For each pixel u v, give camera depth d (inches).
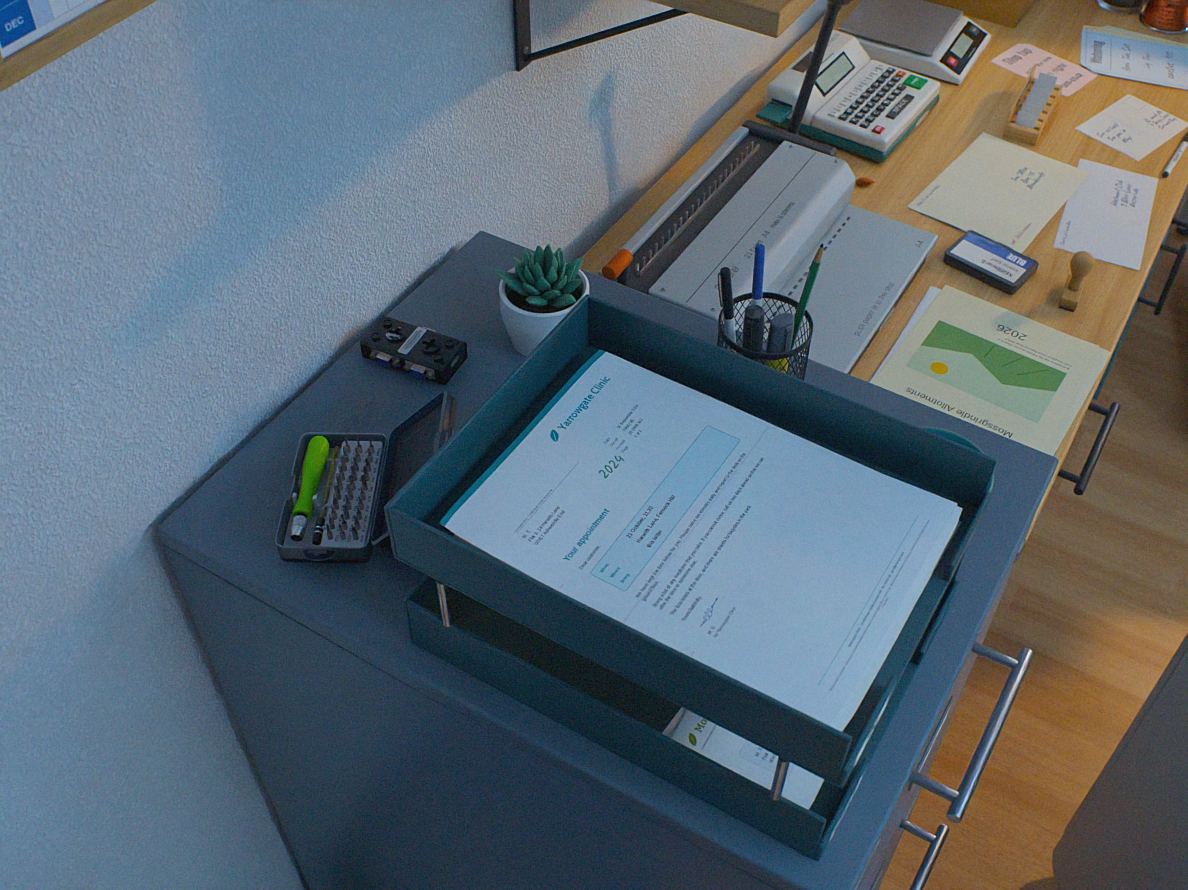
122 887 47.13
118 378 36.58
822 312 56.01
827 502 34.19
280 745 47.58
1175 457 97.28
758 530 33.54
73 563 37.90
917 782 37.32
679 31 61.10
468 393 44.03
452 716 36.49
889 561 32.68
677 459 35.29
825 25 57.39
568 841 38.07
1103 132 68.11
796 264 57.20
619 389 36.99
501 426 36.20
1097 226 62.07
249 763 52.18
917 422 43.22
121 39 31.69
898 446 35.05
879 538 33.23
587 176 58.60
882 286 57.31
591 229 61.26
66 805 42.11
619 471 34.90
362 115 41.92
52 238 32.31
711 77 66.88
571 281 43.85
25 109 29.94
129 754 44.29
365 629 37.14
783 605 31.79
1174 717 57.91
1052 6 78.24
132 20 31.76
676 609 31.75
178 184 35.63
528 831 39.32
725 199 58.41
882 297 56.76
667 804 33.34
